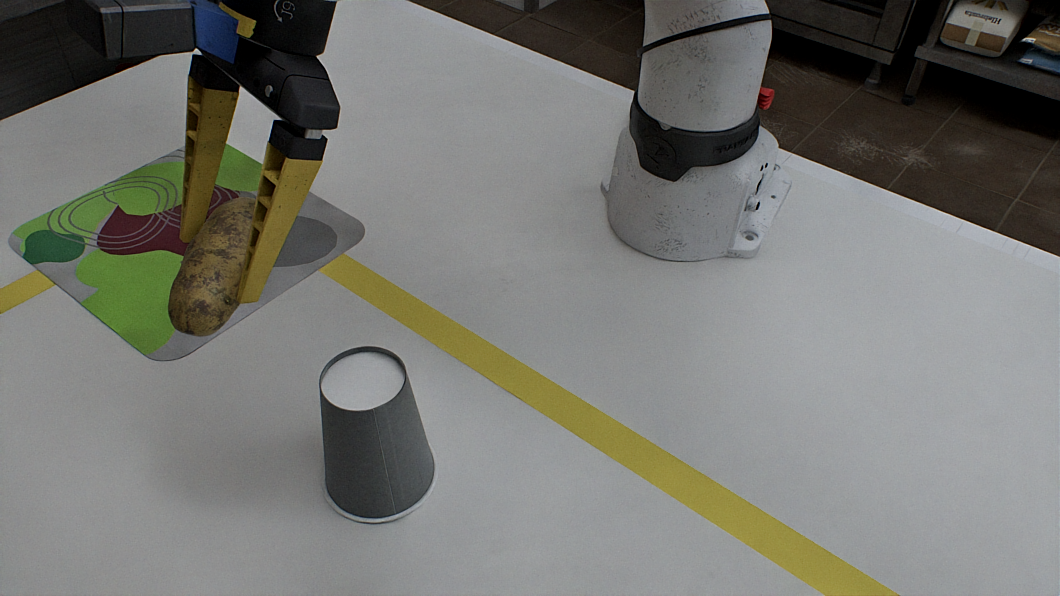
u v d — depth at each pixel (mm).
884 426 693
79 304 784
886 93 2818
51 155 957
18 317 771
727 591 587
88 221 870
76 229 861
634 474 656
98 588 583
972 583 595
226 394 709
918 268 837
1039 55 2500
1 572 592
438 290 805
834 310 792
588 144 990
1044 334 773
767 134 869
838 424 694
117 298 789
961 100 2790
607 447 674
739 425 692
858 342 762
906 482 654
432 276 819
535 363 738
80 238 851
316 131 427
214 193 908
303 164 435
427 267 828
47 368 727
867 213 900
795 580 594
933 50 2613
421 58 1135
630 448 673
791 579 594
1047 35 2466
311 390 713
